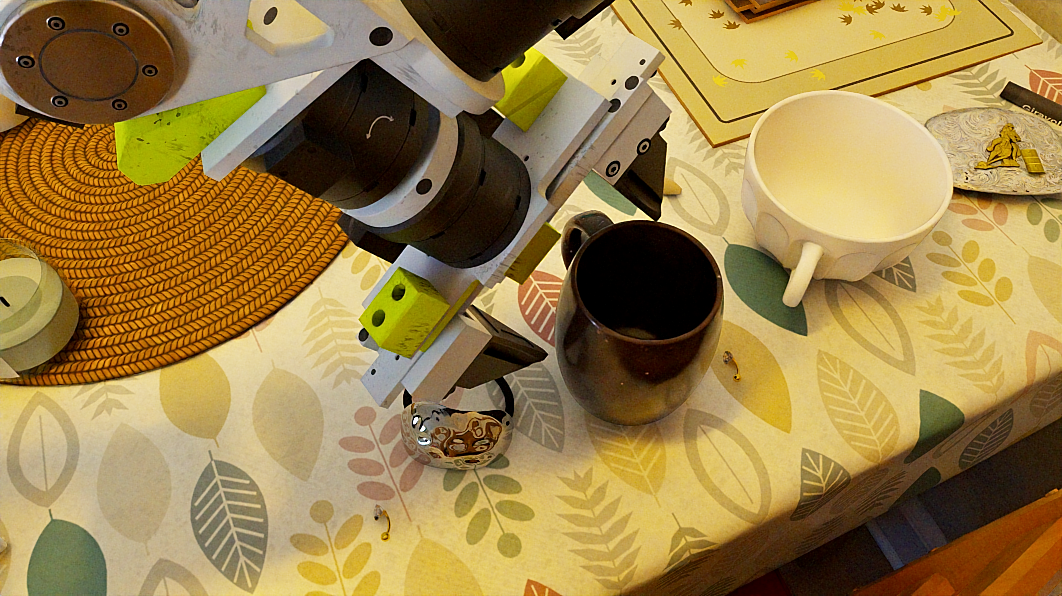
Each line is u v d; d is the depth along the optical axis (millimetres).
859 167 574
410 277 367
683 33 681
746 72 658
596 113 364
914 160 541
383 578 447
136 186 587
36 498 470
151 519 465
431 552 455
